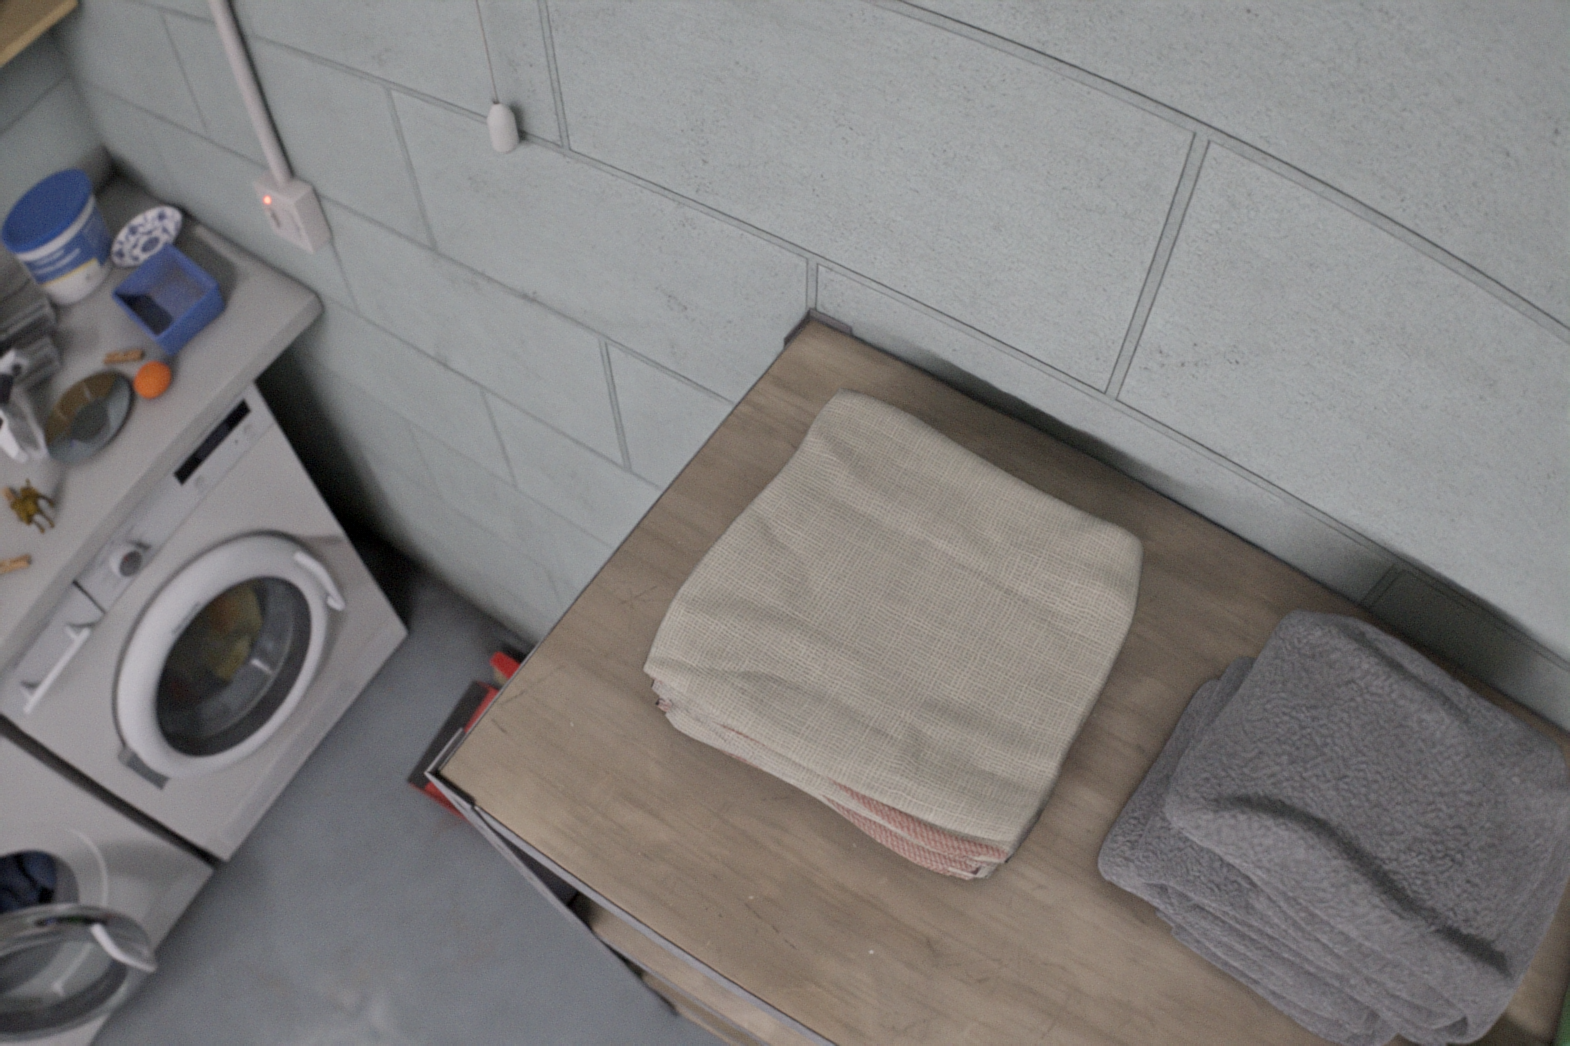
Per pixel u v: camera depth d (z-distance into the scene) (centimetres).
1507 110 36.9
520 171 86.0
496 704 62.8
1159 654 64.6
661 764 61.0
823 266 74.3
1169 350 61.4
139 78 117.2
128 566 125.8
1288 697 48.7
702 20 62.1
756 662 55.8
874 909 56.7
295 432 197.7
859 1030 53.1
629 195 80.4
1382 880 42.7
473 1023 167.6
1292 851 43.9
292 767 186.7
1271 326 55.3
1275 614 65.9
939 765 52.6
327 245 120.8
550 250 93.0
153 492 127.4
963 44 53.2
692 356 93.1
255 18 89.9
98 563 122.6
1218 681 62.1
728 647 56.2
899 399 74.6
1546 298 42.1
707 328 88.5
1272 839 44.3
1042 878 57.4
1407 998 41.2
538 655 64.5
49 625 117.8
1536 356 44.8
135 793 147.2
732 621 56.7
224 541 146.6
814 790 57.0
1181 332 59.8
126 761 139.3
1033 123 54.8
